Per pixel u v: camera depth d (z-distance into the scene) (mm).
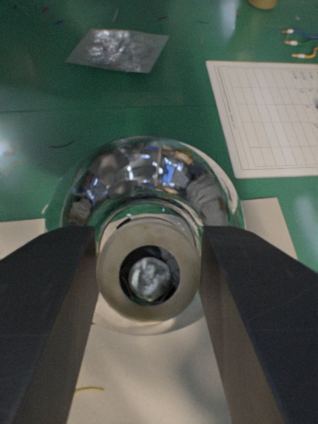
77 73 414
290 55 491
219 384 271
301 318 55
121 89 411
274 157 391
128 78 421
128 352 273
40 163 346
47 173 342
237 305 58
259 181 374
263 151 393
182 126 396
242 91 437
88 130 374
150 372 268
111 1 493
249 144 395
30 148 353
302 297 61
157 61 444
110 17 474
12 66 404
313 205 369
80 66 420
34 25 445
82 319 74
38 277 66
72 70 415
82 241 82
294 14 545
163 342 280
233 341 59
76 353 68
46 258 73
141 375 266
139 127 386
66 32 447
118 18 476
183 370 272
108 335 277
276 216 354
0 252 296
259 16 528
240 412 55
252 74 456
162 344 279
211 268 81
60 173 344
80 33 450
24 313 54
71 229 89
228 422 259
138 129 385
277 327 52
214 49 472
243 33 500
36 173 340
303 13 550
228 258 75
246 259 75
